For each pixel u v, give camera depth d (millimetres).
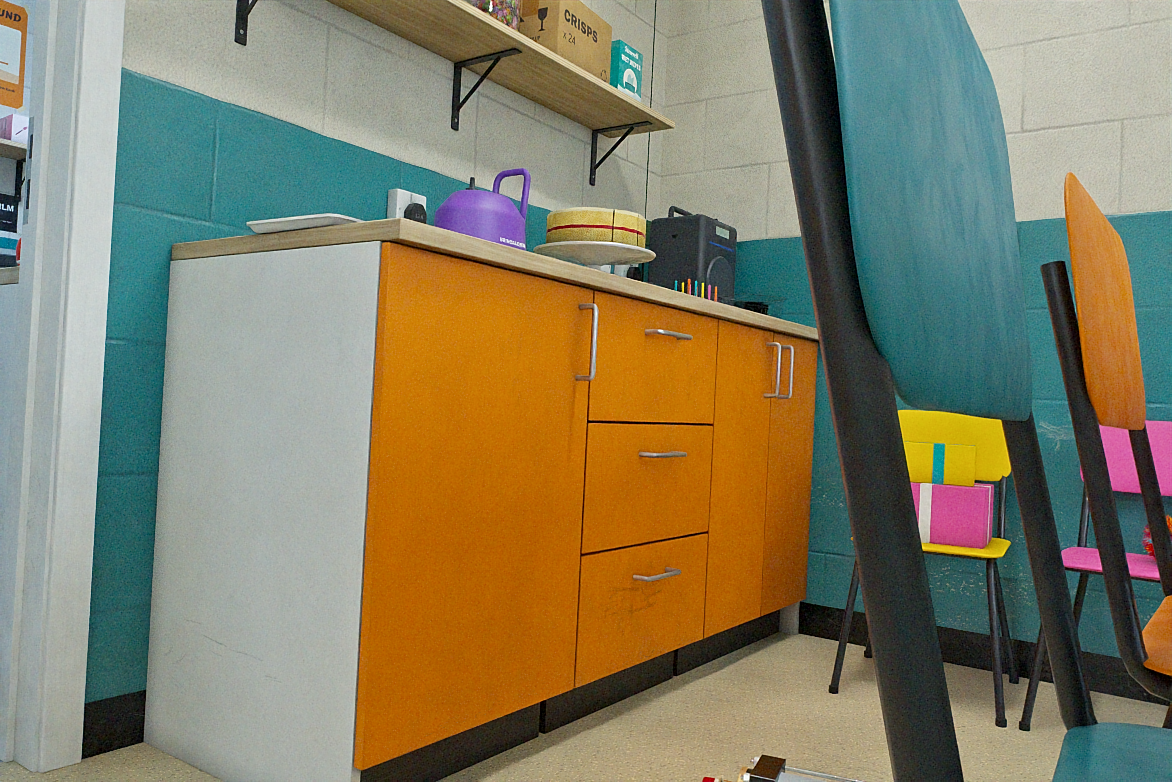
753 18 2723
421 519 1307
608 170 2649
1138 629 678
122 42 1468
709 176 2788
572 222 1931
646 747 1640
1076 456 2174
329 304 1307
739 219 2723
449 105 2105
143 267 1524
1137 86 2132
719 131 2775
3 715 1445
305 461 1324
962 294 342
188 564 1489
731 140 2749
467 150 2160
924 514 1991
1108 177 2159
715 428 2053
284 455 1353
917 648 236
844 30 246
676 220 2518
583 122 2508
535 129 2367
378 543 1241
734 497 2144
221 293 1467
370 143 1916
